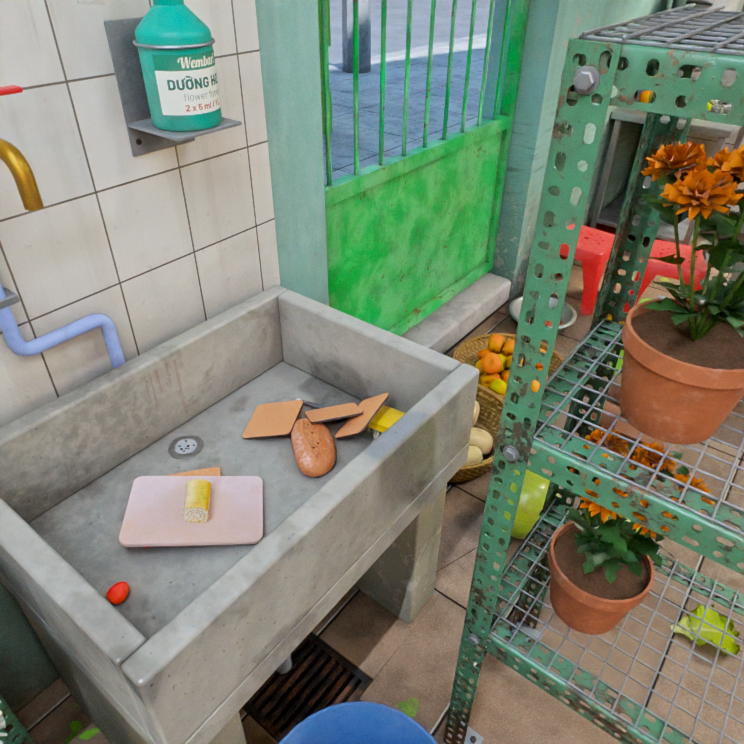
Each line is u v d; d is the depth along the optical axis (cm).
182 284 107.9
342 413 106.1
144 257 99.5
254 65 102.8
